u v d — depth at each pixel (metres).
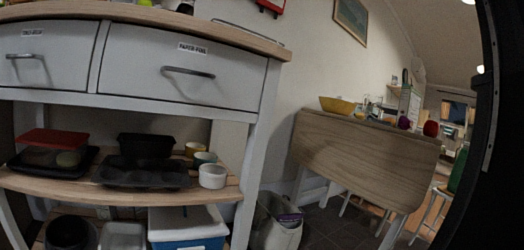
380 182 0.633
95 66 0.229
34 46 0.119
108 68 0.246
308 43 1.046
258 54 0.436
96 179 0.291
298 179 1.123
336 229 1.082
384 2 1.593
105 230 0.425
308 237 0.978
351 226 1.125
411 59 2.510
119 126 0.592
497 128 0.080
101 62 0.239
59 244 0.252
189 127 0.773
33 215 0.295
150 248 0.492
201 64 0.352
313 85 1.144
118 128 0.590
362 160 0.717
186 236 0.444
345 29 1.218
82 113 0.480
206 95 0.375
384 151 0.635
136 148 0.528
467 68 1.920
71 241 0.303
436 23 1.465
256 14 0.817
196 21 0.303
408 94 0.655
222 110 0.405
